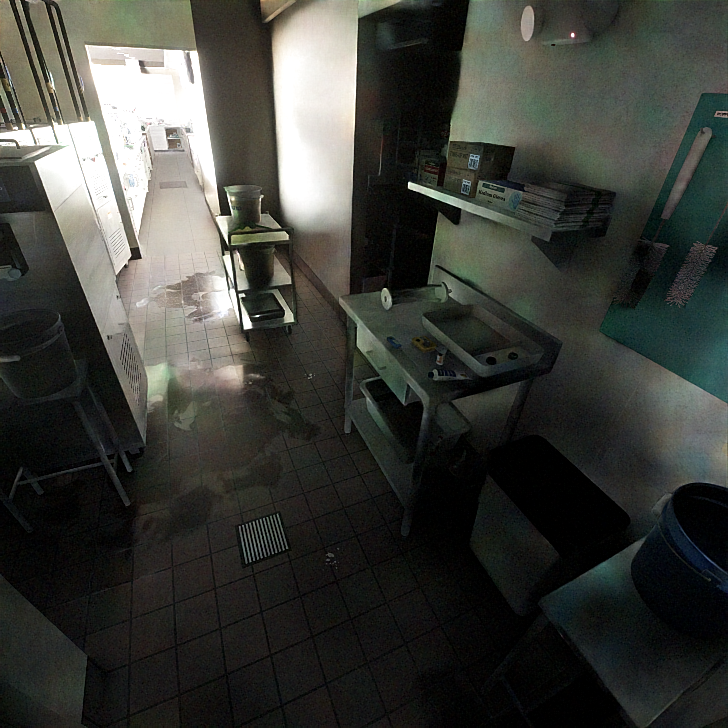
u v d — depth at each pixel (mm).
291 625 1420
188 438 2189
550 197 1024
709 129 787
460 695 1262
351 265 3039
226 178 4481
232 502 1854
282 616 1445
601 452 1269
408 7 1861
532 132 1267
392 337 1456
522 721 1206
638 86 945
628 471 1190
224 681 1264
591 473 1322
